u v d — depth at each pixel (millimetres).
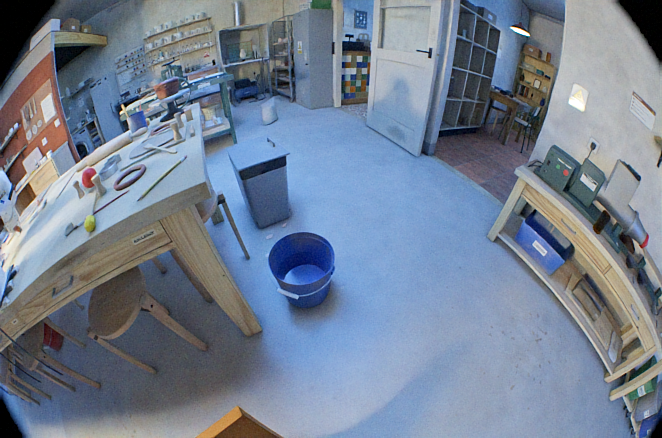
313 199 1605
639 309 363
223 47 3089
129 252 407
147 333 880
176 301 1030
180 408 666
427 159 2092
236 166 1060
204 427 632
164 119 774
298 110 3129
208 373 804
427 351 905
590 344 746
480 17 1400
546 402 616
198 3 2086
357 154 2088
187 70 2960
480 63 1971
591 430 344
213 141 2434
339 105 3228
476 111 2625
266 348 912
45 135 802
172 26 2168
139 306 539
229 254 1261
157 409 631
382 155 2092
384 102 2191
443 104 1759
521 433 550
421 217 1499
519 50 2400
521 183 1017
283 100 3648
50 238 280
